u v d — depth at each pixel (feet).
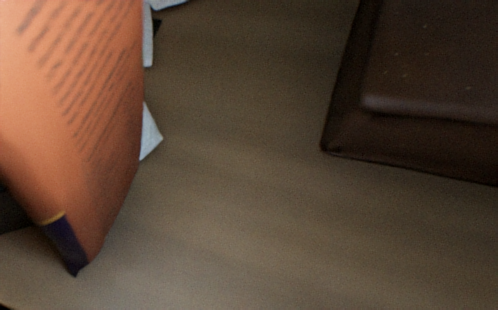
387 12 0.585
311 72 0.749
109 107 0.337
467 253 0.558
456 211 0.584
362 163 0.648
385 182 0.626
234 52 0.819
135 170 0.575
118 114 0.370
